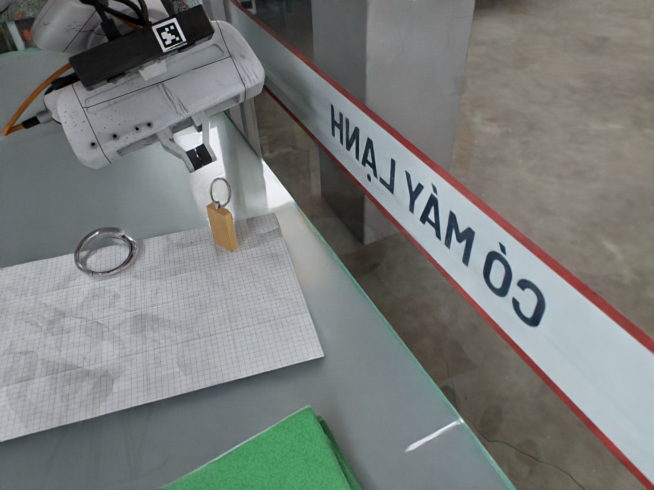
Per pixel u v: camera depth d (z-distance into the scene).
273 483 0.355
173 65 0.506
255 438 0.374
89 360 0.449
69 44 0.475
